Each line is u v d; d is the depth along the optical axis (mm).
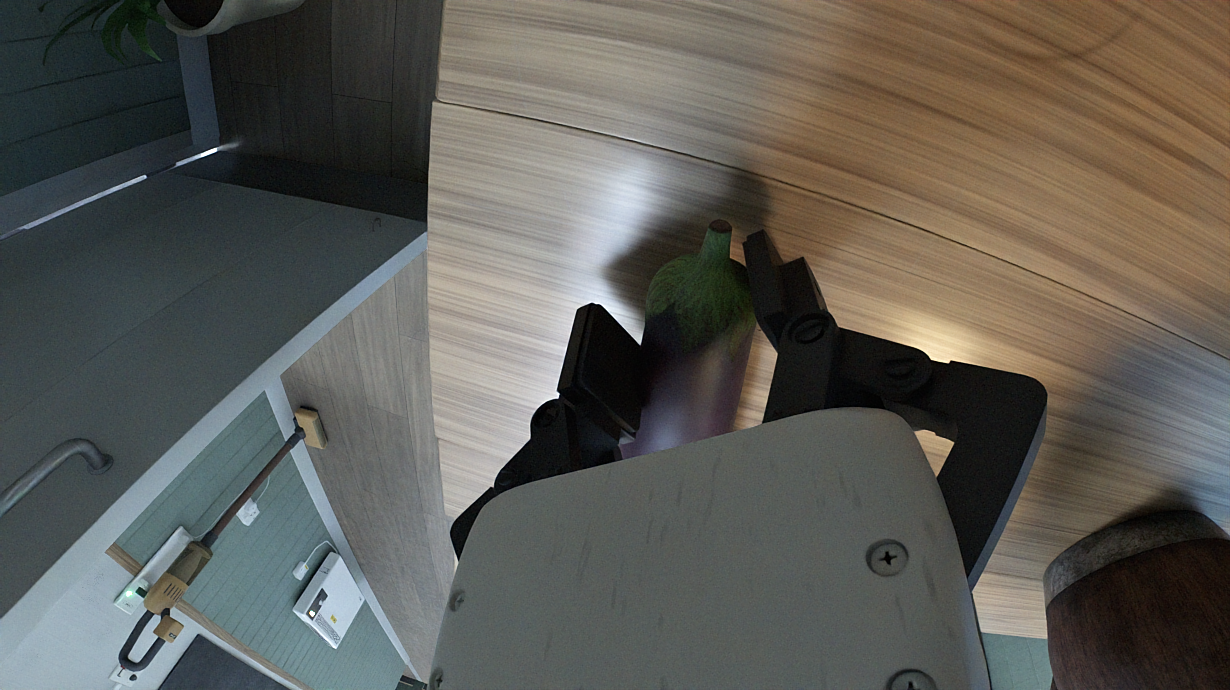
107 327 578
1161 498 186
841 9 108
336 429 1976
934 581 52
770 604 60
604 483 96
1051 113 109
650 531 80
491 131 149
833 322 101
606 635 68
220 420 535
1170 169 107
